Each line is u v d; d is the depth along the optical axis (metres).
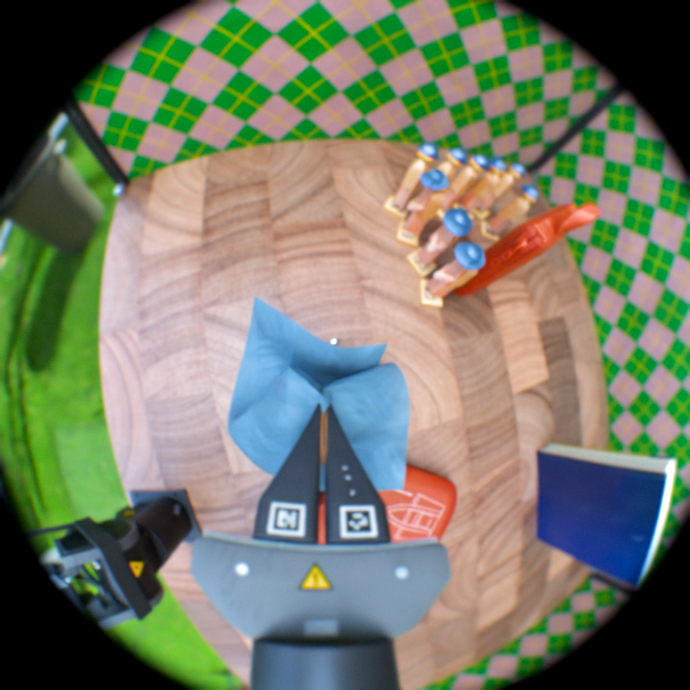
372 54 0.201
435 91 0.271
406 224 0.325
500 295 0.371
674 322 0.220
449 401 0.326
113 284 0.265
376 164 0.372
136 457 0.240
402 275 0.342
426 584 0.079
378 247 0.343
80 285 0.909
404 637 0.249
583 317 0.418
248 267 0.306
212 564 0.076
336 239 0.333
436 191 0.250
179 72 0.153
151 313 0.273
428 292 0.330
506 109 0.291
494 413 0.336
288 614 0.063
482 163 0.256
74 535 0.091
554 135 0.332
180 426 0.260
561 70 0.163
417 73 0.236
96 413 0.830
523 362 0.361
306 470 0.139
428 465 0.307
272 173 0.335
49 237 0.660
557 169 0.395
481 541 0.301
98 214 0.926
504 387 0.346
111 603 0.079
